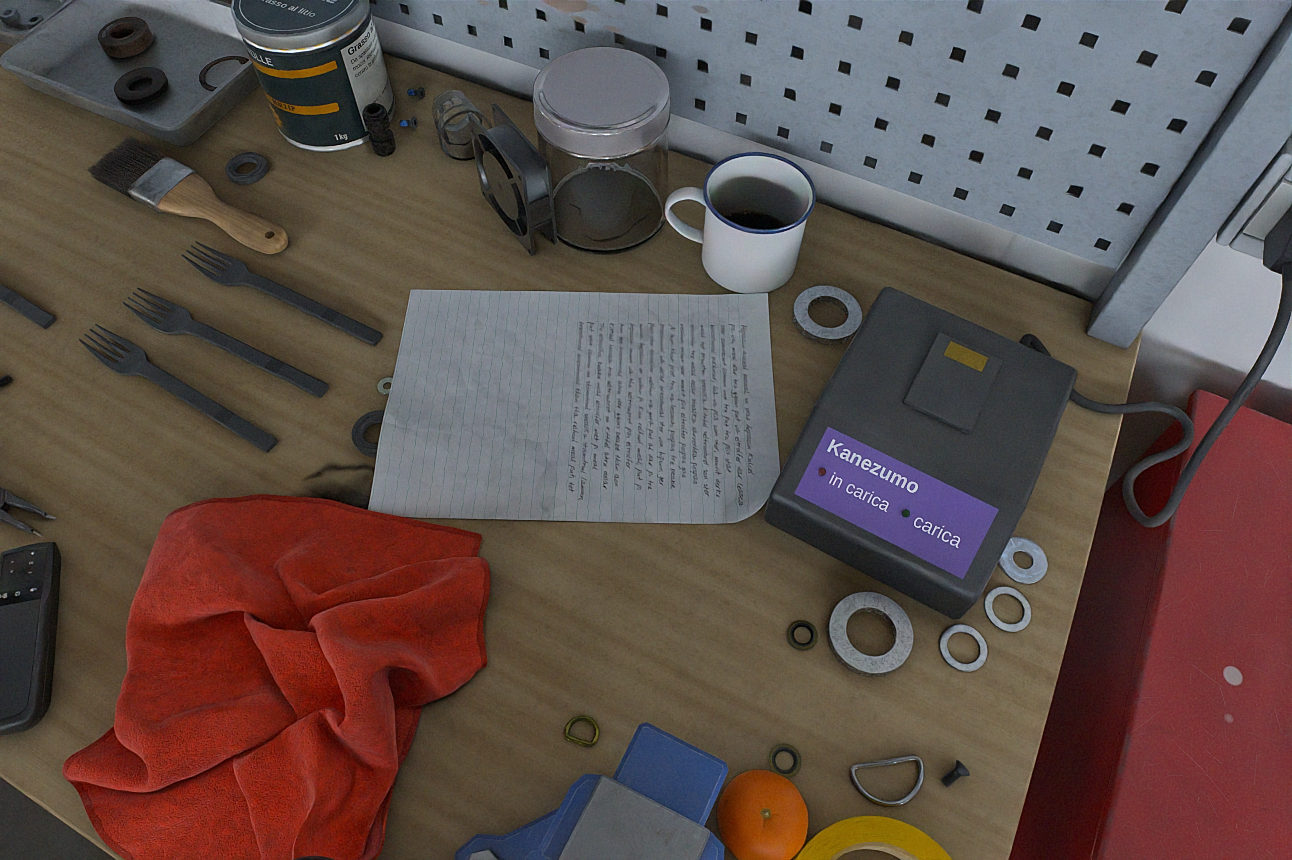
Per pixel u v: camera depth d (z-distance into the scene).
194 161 0.813
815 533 0.597
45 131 0.835
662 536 0.620
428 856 0.510
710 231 0.703
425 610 0.559
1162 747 0.554
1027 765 0.541
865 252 0.762
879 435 0.578
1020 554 0.616
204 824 0.513
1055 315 0.729
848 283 0.743
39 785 0.525
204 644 0.568
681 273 0.747
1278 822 0.530
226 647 0.564
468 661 0.565
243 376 0.686
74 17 0.892
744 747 0.546
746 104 0.719
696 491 0.638
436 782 0.532
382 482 0.637
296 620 0.581
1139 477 0.758
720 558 0.612
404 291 0.733
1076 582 0.605
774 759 0.541
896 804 0.525
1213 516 0.642
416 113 0.850
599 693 0.562
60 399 0.673
